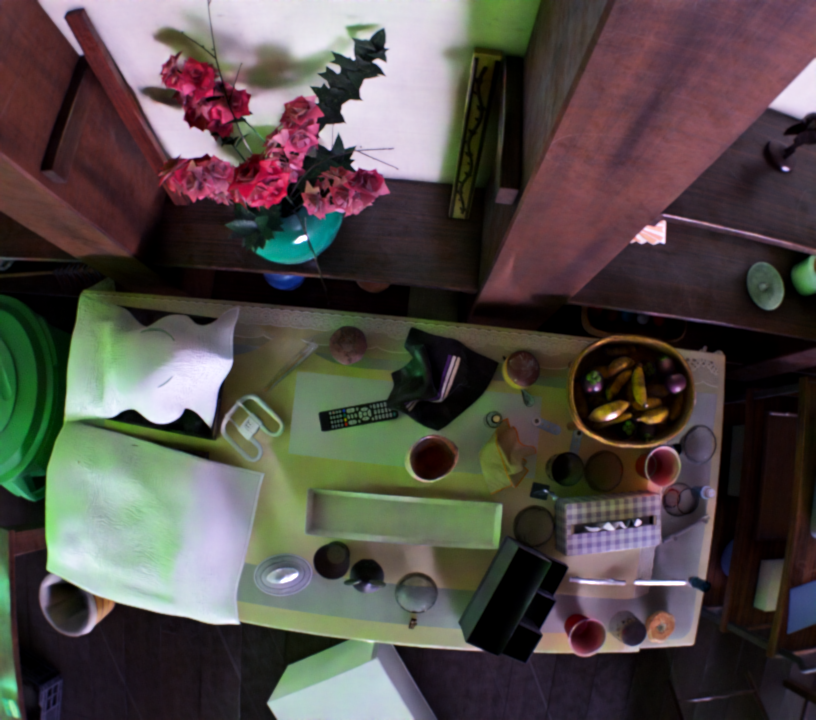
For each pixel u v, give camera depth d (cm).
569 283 126.2
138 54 95.6
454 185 132.7
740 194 86.9
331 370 151.1
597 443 149.0
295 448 148.5
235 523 145.3
